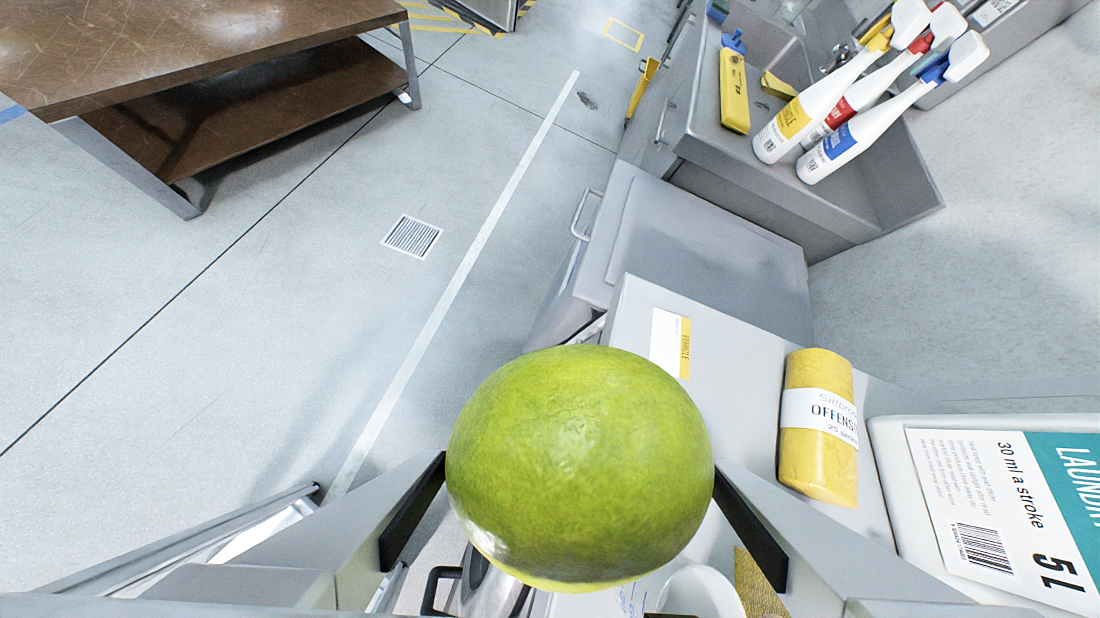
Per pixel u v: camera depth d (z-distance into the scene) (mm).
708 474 70
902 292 609
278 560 53
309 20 1052
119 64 791
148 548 427
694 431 71
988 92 609
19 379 811
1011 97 572
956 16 513
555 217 1590
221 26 934
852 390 331
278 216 1180
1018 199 508
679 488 63
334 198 1277
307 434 938
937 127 673
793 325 614
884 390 423
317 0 1104
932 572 292
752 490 74
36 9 786
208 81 1151
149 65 814
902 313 595
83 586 353
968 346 493
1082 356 394
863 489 345
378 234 1269
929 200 615
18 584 684
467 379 1138
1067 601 226
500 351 1217
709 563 266
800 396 332
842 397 320
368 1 1184
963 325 509
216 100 1129
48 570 703
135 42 829
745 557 275
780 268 678
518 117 1827
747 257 660
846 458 289
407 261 1257
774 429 343
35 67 728
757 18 1091
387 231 1286
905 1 446
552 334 756
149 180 926
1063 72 519
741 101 687
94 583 356
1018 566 249
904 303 598
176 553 449
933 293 563
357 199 1305
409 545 902
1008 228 505
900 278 622
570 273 714
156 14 884
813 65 1025
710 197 731
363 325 1110
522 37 2195
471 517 68
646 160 955
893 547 326
